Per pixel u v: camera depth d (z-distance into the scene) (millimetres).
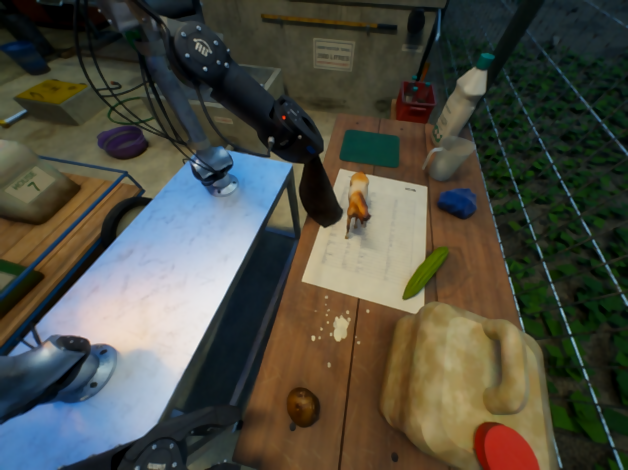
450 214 659
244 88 334
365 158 788
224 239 657
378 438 390
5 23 2591
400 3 1571
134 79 2718
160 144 2057
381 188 712
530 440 238
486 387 262
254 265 1414
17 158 1057
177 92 508
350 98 2205
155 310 546
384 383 406
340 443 386
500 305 517
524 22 795
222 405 301
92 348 487
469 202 626
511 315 505
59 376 396
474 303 518
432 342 296
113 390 460
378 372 443
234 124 1708
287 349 463
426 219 648
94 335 515
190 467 926
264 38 1942
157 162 1925
